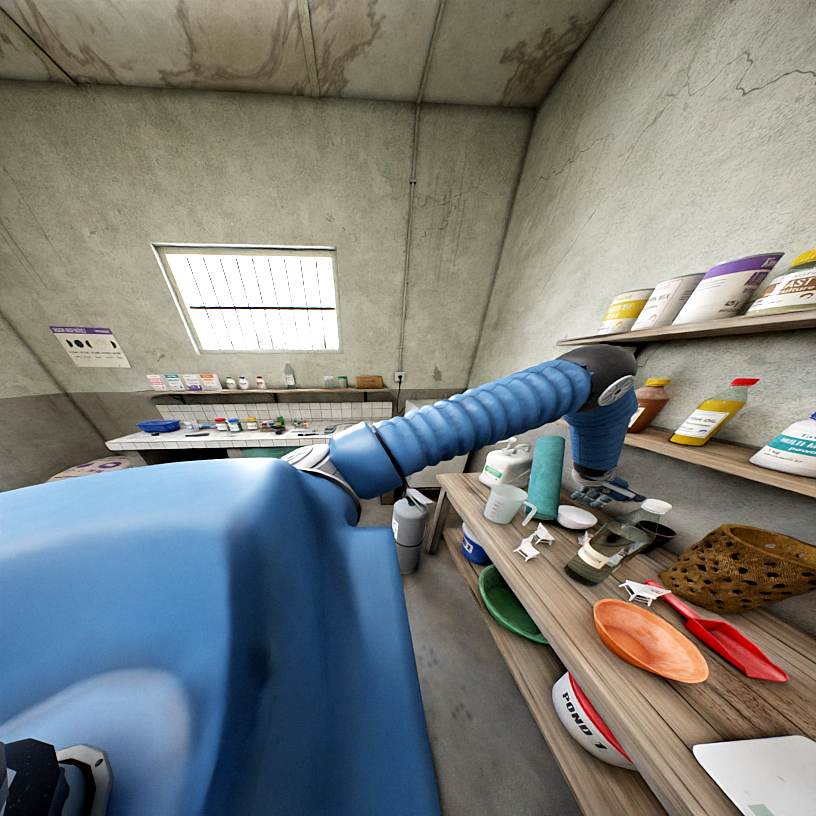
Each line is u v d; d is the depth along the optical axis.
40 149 1.133
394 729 0.098
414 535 1.174
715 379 0.611
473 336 1.750
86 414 1.940
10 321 1.533
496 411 0.270
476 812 0.653
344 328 1.669
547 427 1.159
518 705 0.858
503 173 1.266
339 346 1.771
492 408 0.271
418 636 1.079
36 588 0.082
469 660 0.990
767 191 0.524
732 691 0.407
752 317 0.439
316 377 1.866
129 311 1.538
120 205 1.256
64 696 0.076
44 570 0.084
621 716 0.378
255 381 1.857
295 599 0.098
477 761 0.737
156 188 1.228
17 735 0.068
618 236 0.818
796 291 0.421
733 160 0.568
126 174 1.194
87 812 0.056
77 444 1.887
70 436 1.843
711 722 0.372
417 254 1.448
